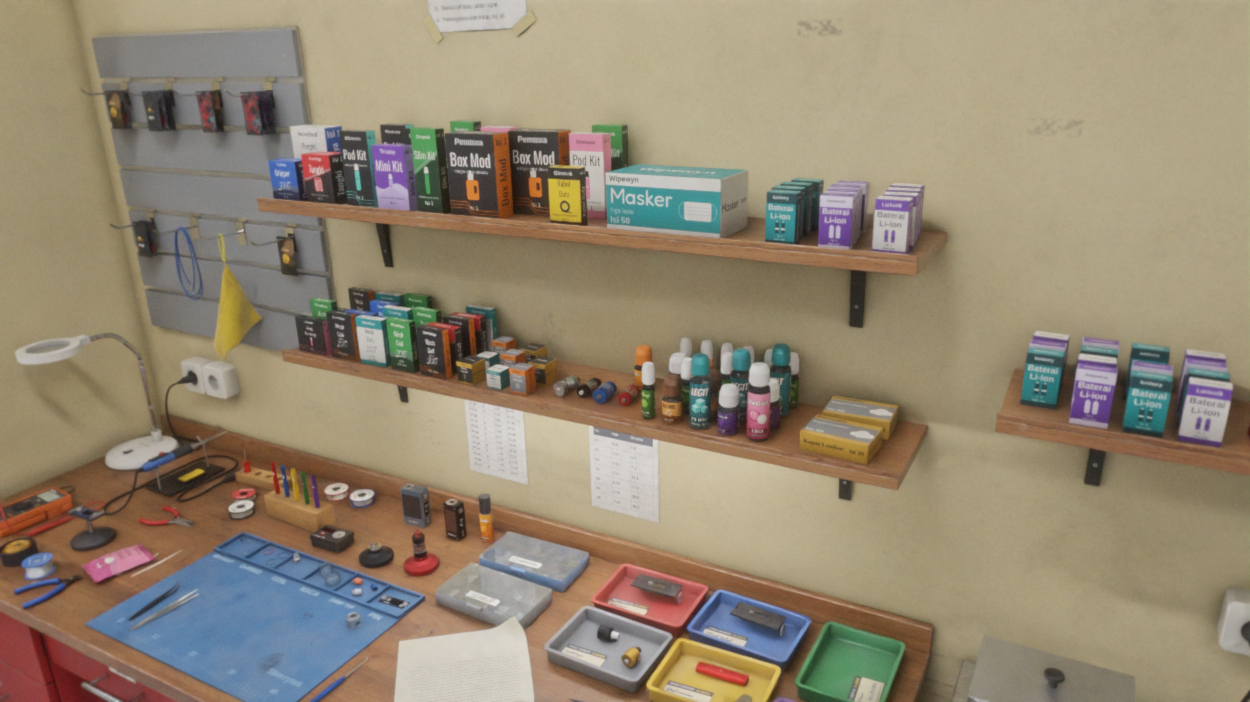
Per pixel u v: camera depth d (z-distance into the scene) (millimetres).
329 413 2036
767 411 1288
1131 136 1105
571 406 1447
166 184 2045
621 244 1282
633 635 1504
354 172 1540
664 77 1385
